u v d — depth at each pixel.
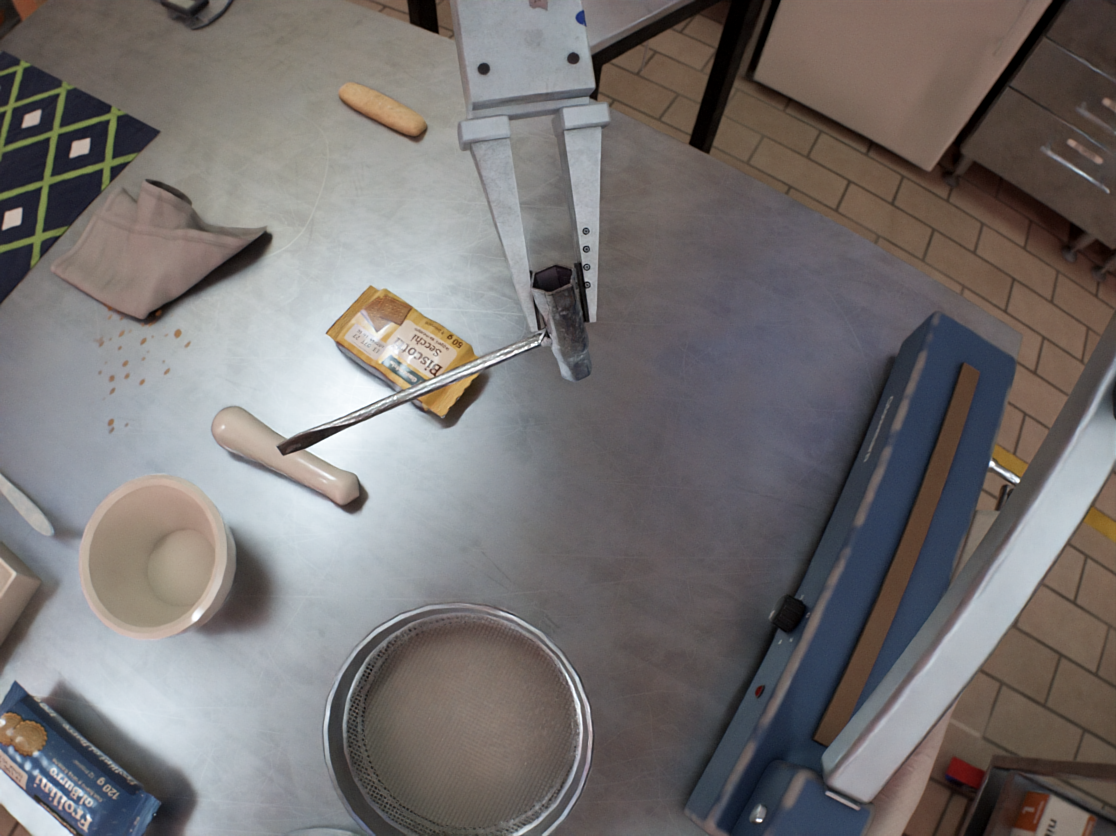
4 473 0.497
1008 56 1.309
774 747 0.388
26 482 0.495
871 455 0.484
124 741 0.429
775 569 0.499
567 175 0.362
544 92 0.332
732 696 0.464
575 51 0.330
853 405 0.551
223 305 0.561
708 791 0.400
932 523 0.443
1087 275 1.669
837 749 0.333
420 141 0.633
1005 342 0.582
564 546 0.500
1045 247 1.693
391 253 0.585
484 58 0.325
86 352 0.540
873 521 0.443
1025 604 0.291
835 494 0.522
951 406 0.472
